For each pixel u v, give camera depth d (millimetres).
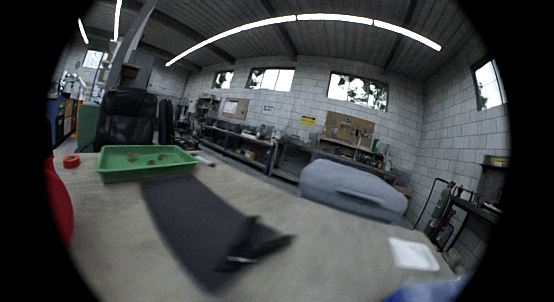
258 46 3113
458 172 626
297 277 117
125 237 68
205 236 143
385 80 2245
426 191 1336
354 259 149
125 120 508
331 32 1903
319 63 2940
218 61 4422
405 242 168
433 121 1425
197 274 82
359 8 1030
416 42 931
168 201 175
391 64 1741
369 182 421
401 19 752
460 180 551
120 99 431
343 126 2760
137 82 1110
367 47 1872
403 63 1656
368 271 117
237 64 4113
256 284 99
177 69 4866
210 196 247
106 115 361
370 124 2486
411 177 2004
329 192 432
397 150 2212
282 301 80
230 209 228
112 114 410
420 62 1263
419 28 636
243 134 3090
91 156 119
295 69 3225
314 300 81
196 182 280
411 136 2031
